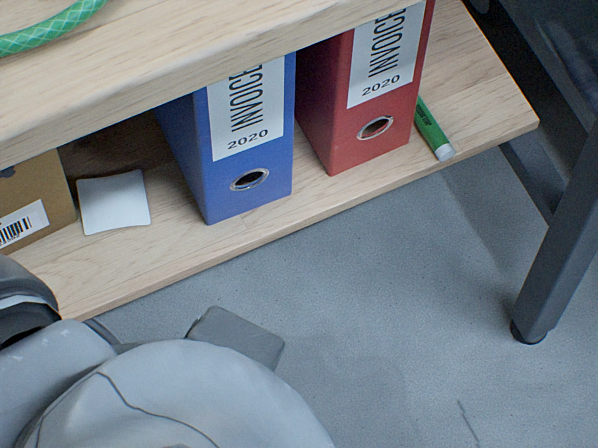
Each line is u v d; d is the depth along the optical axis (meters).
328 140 1.169
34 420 0.325
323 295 1.476
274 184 1.180
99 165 1.223
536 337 1.449
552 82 1.586
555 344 1.456
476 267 1.491
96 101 0.571
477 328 1.463
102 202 1.200
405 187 1.529
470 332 1.461
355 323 1.464
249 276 1.484
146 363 0.313
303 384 1.436
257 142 1.096
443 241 1.503
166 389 0.313
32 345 0.338
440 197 1.524
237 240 1.196
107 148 1.230
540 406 1.428
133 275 1.182
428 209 1.518
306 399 1.429
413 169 1.226
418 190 1.527
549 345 1.456
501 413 1.425
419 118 1.230
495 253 1.498
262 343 0.411
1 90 0.570
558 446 1.411
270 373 0.335
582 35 1.436
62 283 1.178
